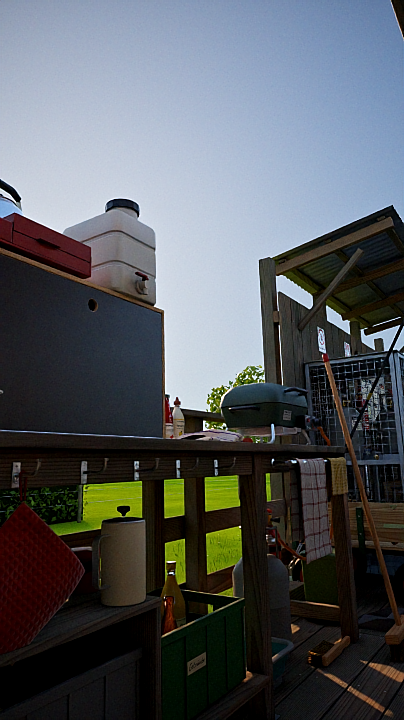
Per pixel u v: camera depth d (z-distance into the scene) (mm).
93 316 1270
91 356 1245
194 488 2223
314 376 3601
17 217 1114
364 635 2219
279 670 1719
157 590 1604
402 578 2532
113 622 990
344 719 1502
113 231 1386
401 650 1936
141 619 1118
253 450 1542
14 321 1071
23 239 1120
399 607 2626
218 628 1349
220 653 1342
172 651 1183
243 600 1465
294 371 3512
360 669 1858
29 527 856
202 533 2210
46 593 854
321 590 2415
